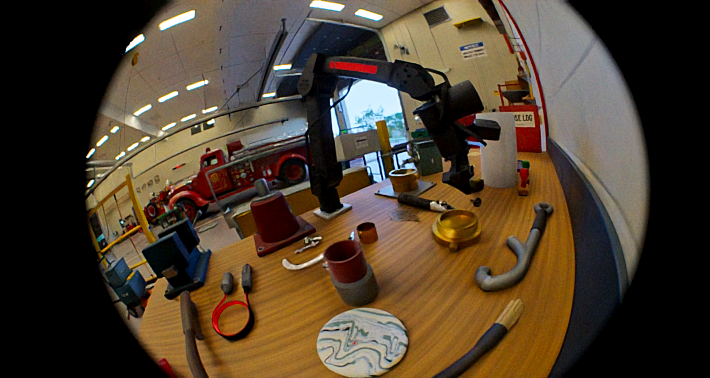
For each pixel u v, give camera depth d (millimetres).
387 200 533
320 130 406
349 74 307
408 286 212
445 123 267
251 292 226
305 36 4919
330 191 503
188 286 198
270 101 6928
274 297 217
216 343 103
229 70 4732
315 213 524
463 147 289
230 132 9619
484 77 3762
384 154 2588
